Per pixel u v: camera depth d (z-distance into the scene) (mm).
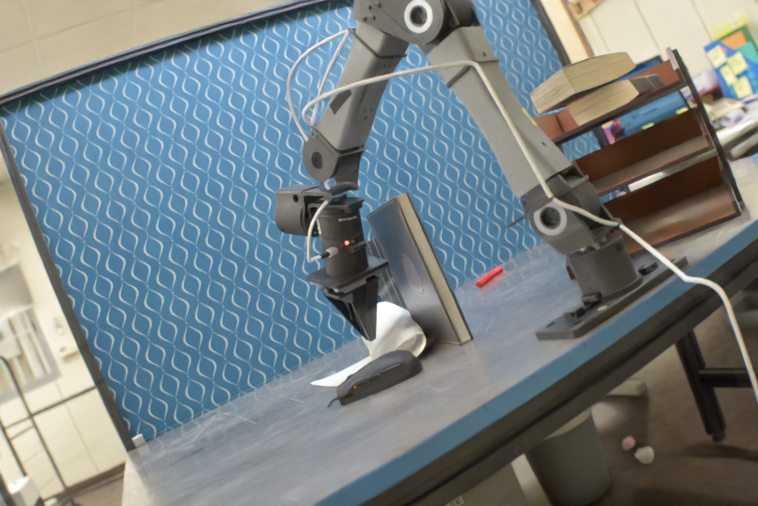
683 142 1075
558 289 891
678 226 879
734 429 1620
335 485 506
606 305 638
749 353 2038
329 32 1435
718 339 2309
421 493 537
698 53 2710
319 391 943
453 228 1464
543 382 572
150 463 930
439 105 1504
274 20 1393
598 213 691
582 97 972
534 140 676
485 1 1606
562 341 626
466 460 556
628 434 1939
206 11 3922
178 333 1221
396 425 602
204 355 1232
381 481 506
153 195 1246
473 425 541
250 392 1237
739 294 2670
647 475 1635
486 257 1482
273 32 1388
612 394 2328
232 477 662
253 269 1293
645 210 1136
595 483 1644
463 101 699
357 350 1178
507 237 1511
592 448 1651
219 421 1053
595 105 937
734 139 1986
